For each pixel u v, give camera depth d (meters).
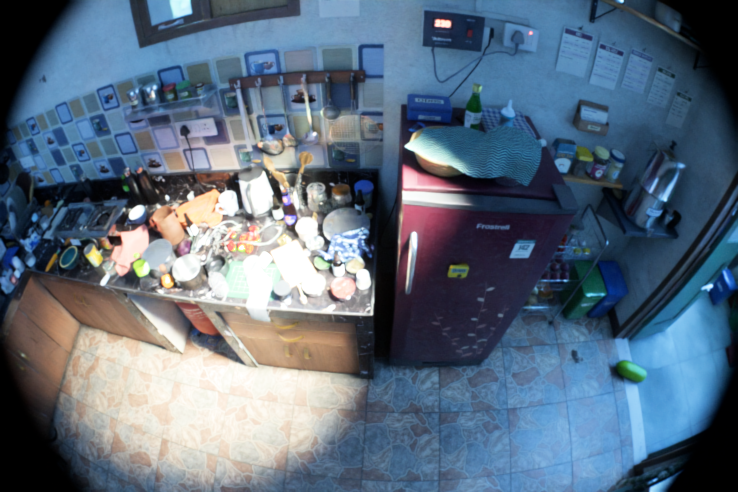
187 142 1.486
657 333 1.899
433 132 1.035
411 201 0.949
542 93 1.239
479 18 0.955
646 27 0.869
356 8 1.048
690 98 1.031
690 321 1.911
